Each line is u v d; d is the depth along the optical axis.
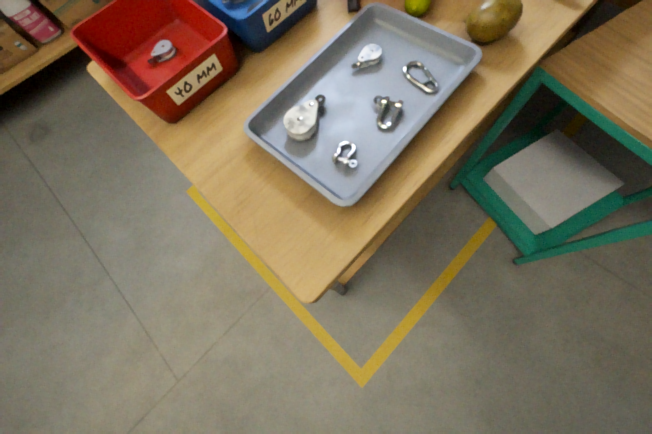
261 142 0.488
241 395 1.147
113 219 1.511
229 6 0.673
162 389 1.191
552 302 1.135
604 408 1.009
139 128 1.715
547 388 1.042
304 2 0.605
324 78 0.562
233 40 0.637
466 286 1.192
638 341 1.064
